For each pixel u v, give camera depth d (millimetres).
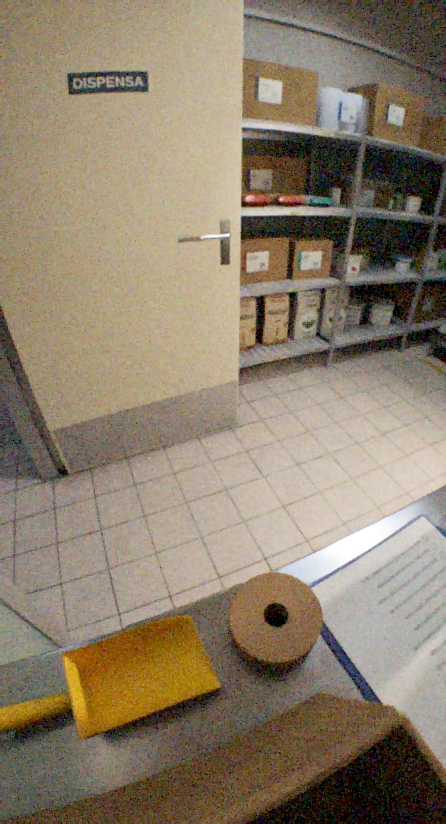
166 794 128
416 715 255
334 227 2340
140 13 685
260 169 1726
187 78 875
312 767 107
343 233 2400
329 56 1537
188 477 1658
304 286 1977
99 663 286
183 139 1005
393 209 1958
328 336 2460
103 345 1346
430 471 1692
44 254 1041
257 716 268
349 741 114
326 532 1424
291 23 1330
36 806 190
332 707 164
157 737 250
